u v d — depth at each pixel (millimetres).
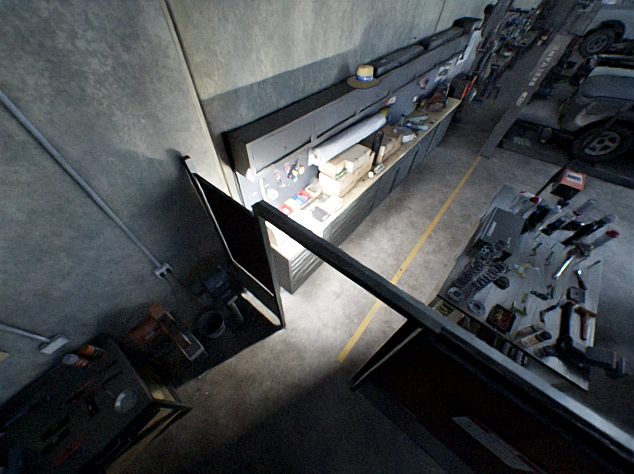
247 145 1715
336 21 2112
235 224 1785
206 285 2028
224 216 1844
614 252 3771
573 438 805
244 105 1830
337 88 2434
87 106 1171
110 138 1302
